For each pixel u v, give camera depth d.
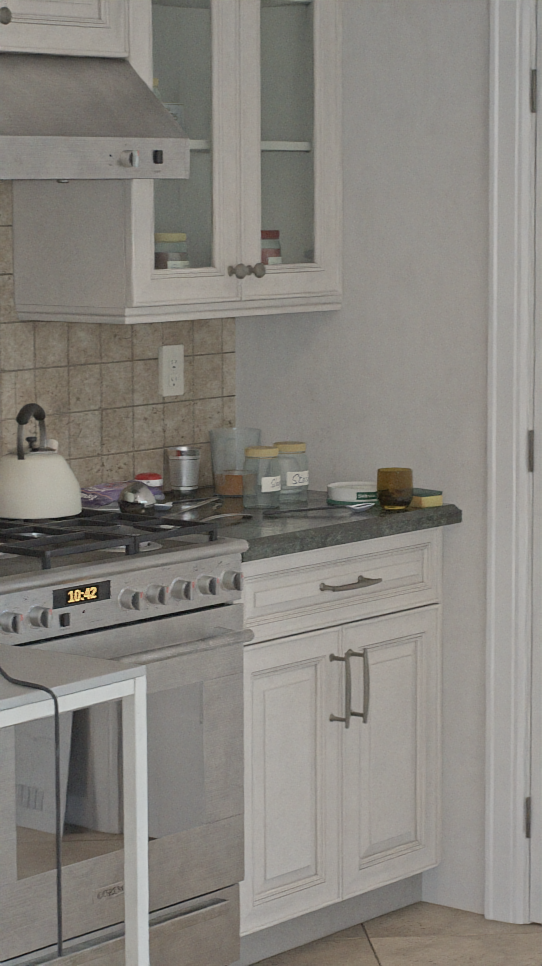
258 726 5.041
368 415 5.610
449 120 5.393
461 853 5.558
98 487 5.363
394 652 5.377
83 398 5.462
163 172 4.867
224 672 4.879
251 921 5.062
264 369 5.793
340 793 5.249
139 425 5.606
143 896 4.053
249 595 4.989
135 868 4.037
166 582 4.740
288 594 5.072
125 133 4.786
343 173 5.591
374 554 5.285
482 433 5.414
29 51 4.788
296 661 5.104
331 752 5.225
